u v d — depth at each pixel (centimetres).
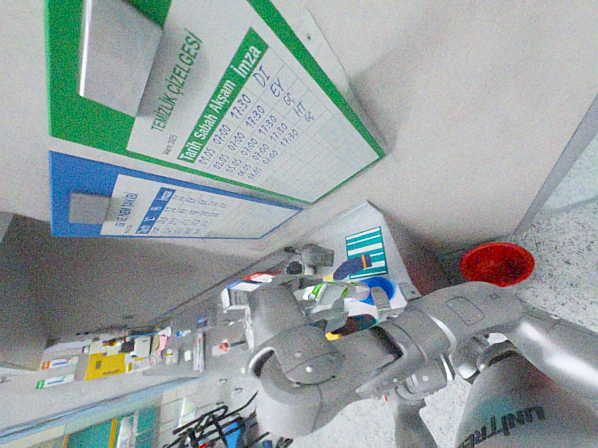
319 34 18.3
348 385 10.1
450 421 112.2
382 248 49.4
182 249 53.2
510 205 67.2
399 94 25.1
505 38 21.6
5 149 22.7
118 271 58.7
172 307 120.6
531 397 20.4
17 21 14.8
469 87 26.0
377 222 51.8
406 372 12.5
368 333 14.7
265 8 12.5
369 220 53.5
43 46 16.1
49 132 15.1
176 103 16.0
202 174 24.4
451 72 23.8
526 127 34.6
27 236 37.1
